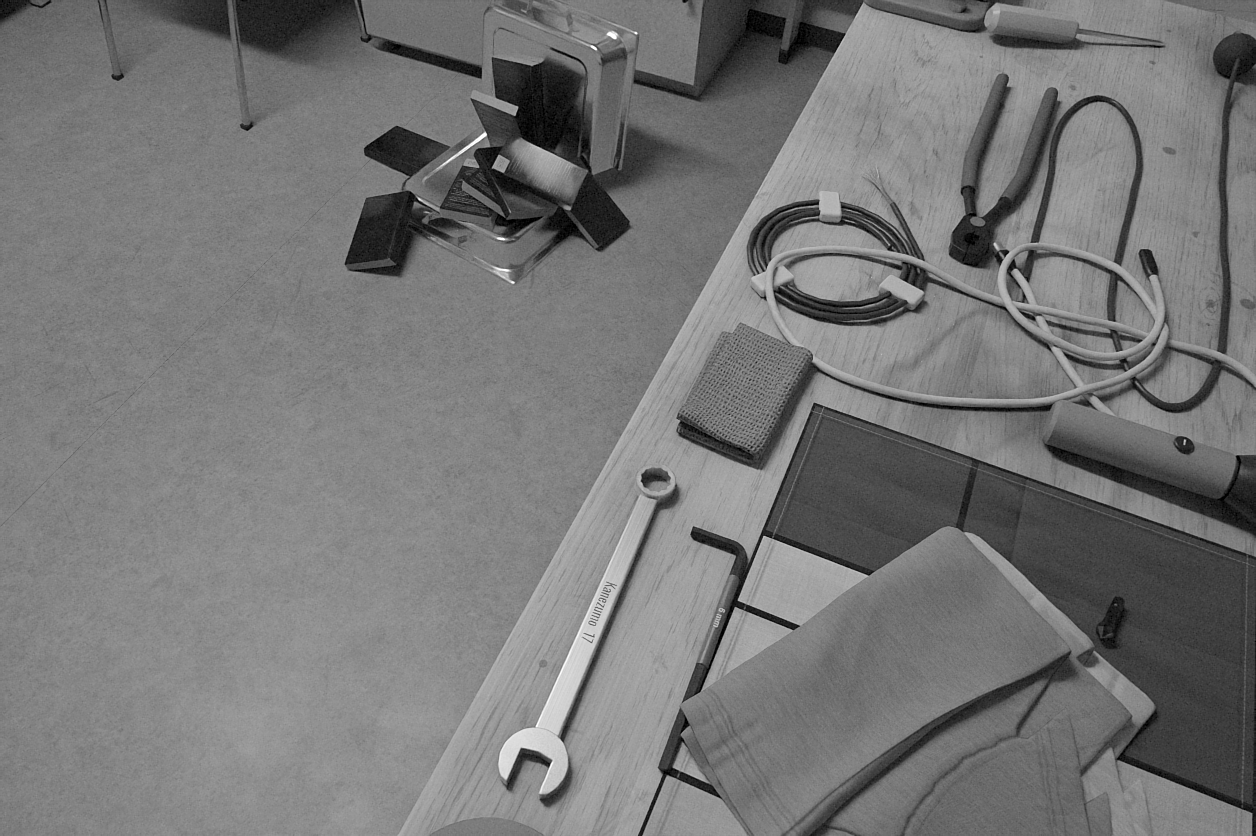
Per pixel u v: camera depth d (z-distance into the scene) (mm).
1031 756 492
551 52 1932
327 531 1555
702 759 492
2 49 2405
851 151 844
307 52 2448
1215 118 907
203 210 2042
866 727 494
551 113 2020
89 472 1606
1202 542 597
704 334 695
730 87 2427
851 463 625
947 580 542
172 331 1817
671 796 486
